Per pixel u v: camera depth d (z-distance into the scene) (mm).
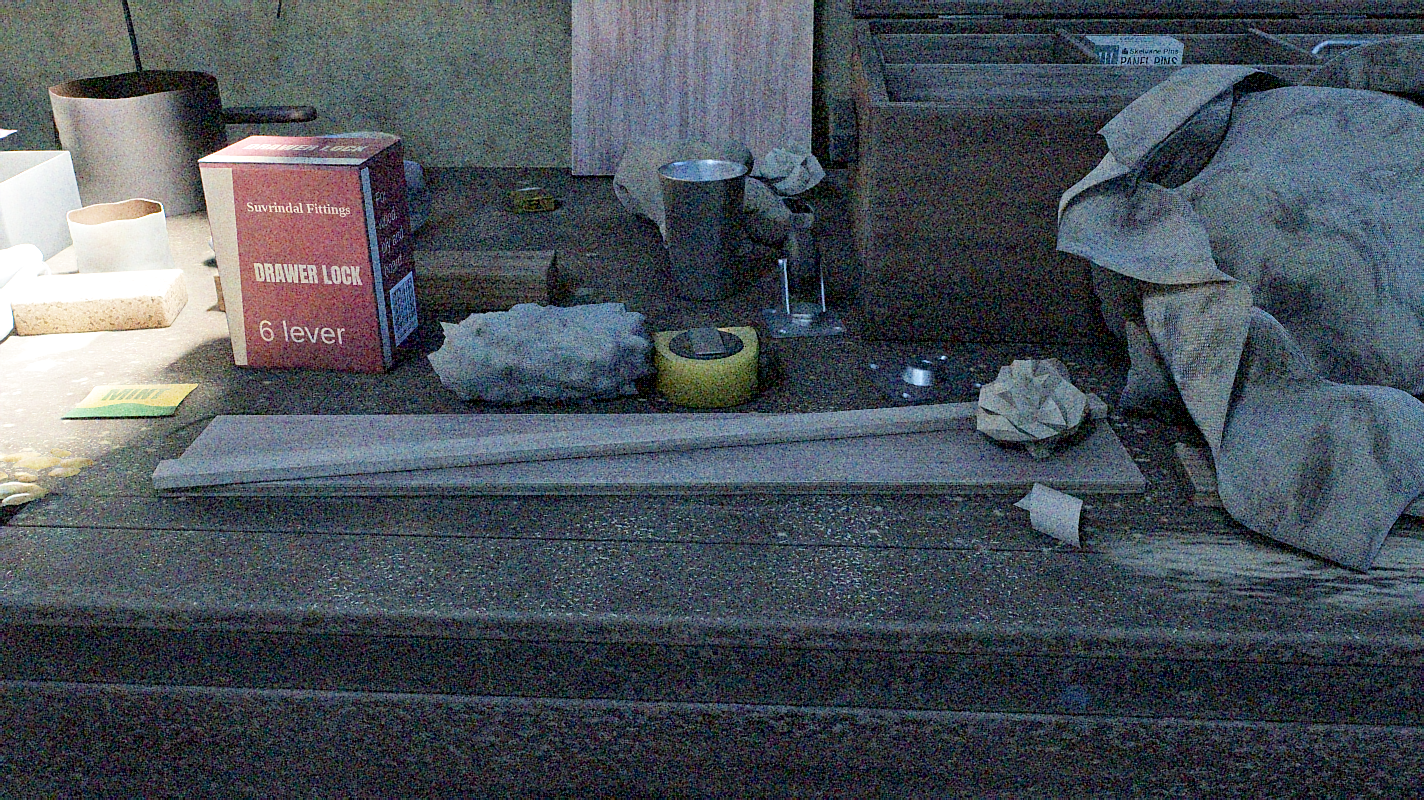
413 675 605
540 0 1545
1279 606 580
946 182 844
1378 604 581
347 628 590
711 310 958
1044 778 604
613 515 667
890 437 730
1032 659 577
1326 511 597
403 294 873
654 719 605
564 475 690
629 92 1329
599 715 607
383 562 625
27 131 1659
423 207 1154
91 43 1605
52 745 638
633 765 618
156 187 1207
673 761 615
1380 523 594
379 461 692
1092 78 1042
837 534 646
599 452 709
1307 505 599
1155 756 595
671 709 602
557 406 797
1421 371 653
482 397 788
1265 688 575
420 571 617
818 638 575
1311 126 708
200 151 1227
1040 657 577
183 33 1591
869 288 879
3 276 935
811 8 1309
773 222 1079
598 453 710
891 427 731
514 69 1582
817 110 1578
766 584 602
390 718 616
